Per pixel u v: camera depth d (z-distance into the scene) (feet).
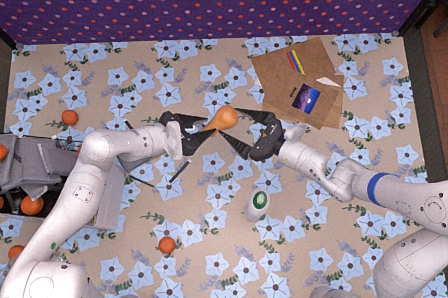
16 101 4.494
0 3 3.913
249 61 4.644
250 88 4.555
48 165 2.911
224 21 4.378
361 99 4.530
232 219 4.168
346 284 4.007
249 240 4.113
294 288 3.994
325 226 4.156
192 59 4.645
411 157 4.356
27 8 4.008
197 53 4.666
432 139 6.856
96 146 2.472
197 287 3.990
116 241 4.101
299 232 4.138
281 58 4.647
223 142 4.385
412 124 4.456
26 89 4.533
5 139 3.057
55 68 4.603
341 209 4.203
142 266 4.038
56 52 4.657
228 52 4.672
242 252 4.081
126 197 4.220
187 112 4.474
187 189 4.247
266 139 3.365
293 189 4.255
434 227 2.084
